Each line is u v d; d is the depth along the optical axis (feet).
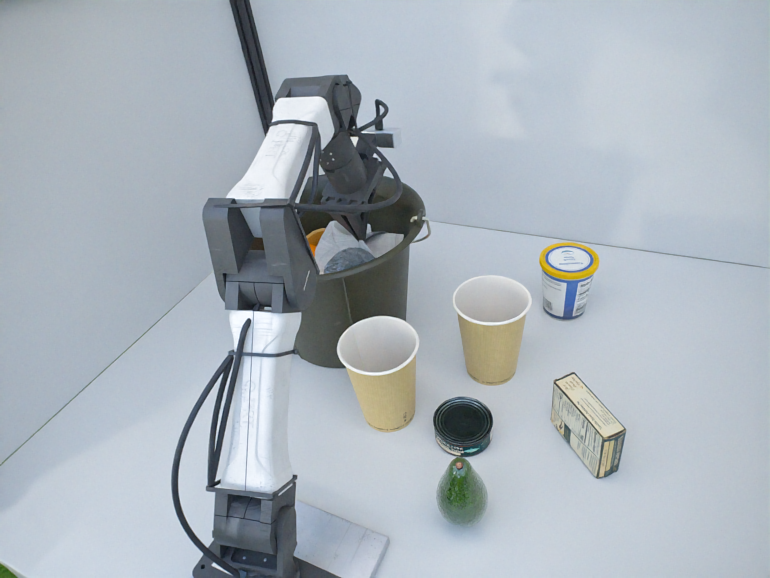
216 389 3.078
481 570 2.140
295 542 1.998
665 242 3.485
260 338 1.877
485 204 3.891
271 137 2.026
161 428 2.905
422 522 2.322
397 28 3.393
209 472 1.879
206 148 3.739
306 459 2.641
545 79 3.198
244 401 1.891
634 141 3.193
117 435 2.904
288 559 1.943
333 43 3.642
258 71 3.924
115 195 3.168
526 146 3.497
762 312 3.024
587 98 3.161
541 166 3.535
